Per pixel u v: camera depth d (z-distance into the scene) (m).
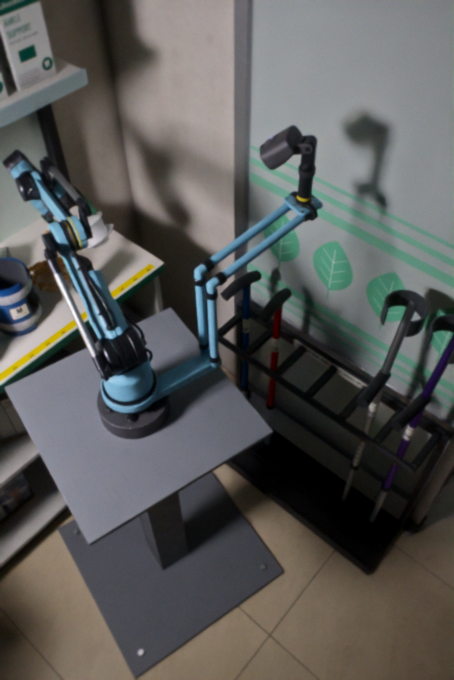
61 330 1.564
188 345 1.495
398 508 2.169
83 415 1.368
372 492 2.206
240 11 1.285
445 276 1.367
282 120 1.411
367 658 1.866
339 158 1.367
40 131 1.676
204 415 1.370
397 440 1.884
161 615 1.928
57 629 1.913
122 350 1.178
